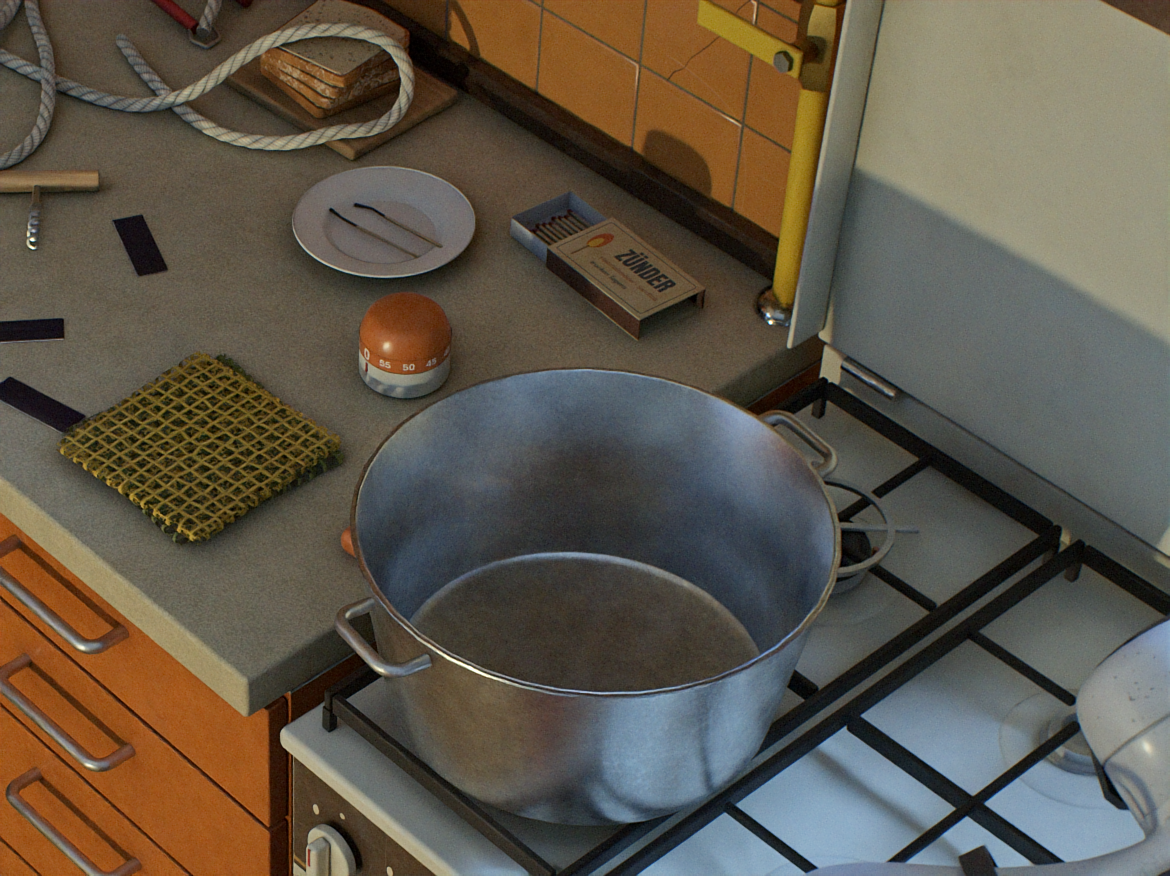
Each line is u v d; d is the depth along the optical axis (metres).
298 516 2.114
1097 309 1.987
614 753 1.817
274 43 2.428
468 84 2.473
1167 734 1.302
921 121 2.035
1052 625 2.065
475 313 2.274
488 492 2.023
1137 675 1.310
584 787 1.848
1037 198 1.985
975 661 2.041
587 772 1.834
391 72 2.451
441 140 2.437
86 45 2.548
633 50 2.315
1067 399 2.044
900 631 2.063
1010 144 1.982
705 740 1.831
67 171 2.387
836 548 1.853
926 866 1.357
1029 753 1.932
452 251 2.305
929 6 1.984
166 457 2.162
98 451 2.144
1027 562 2.074
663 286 2.260
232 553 2.088
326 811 2.036
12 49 2.546
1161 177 1.896
